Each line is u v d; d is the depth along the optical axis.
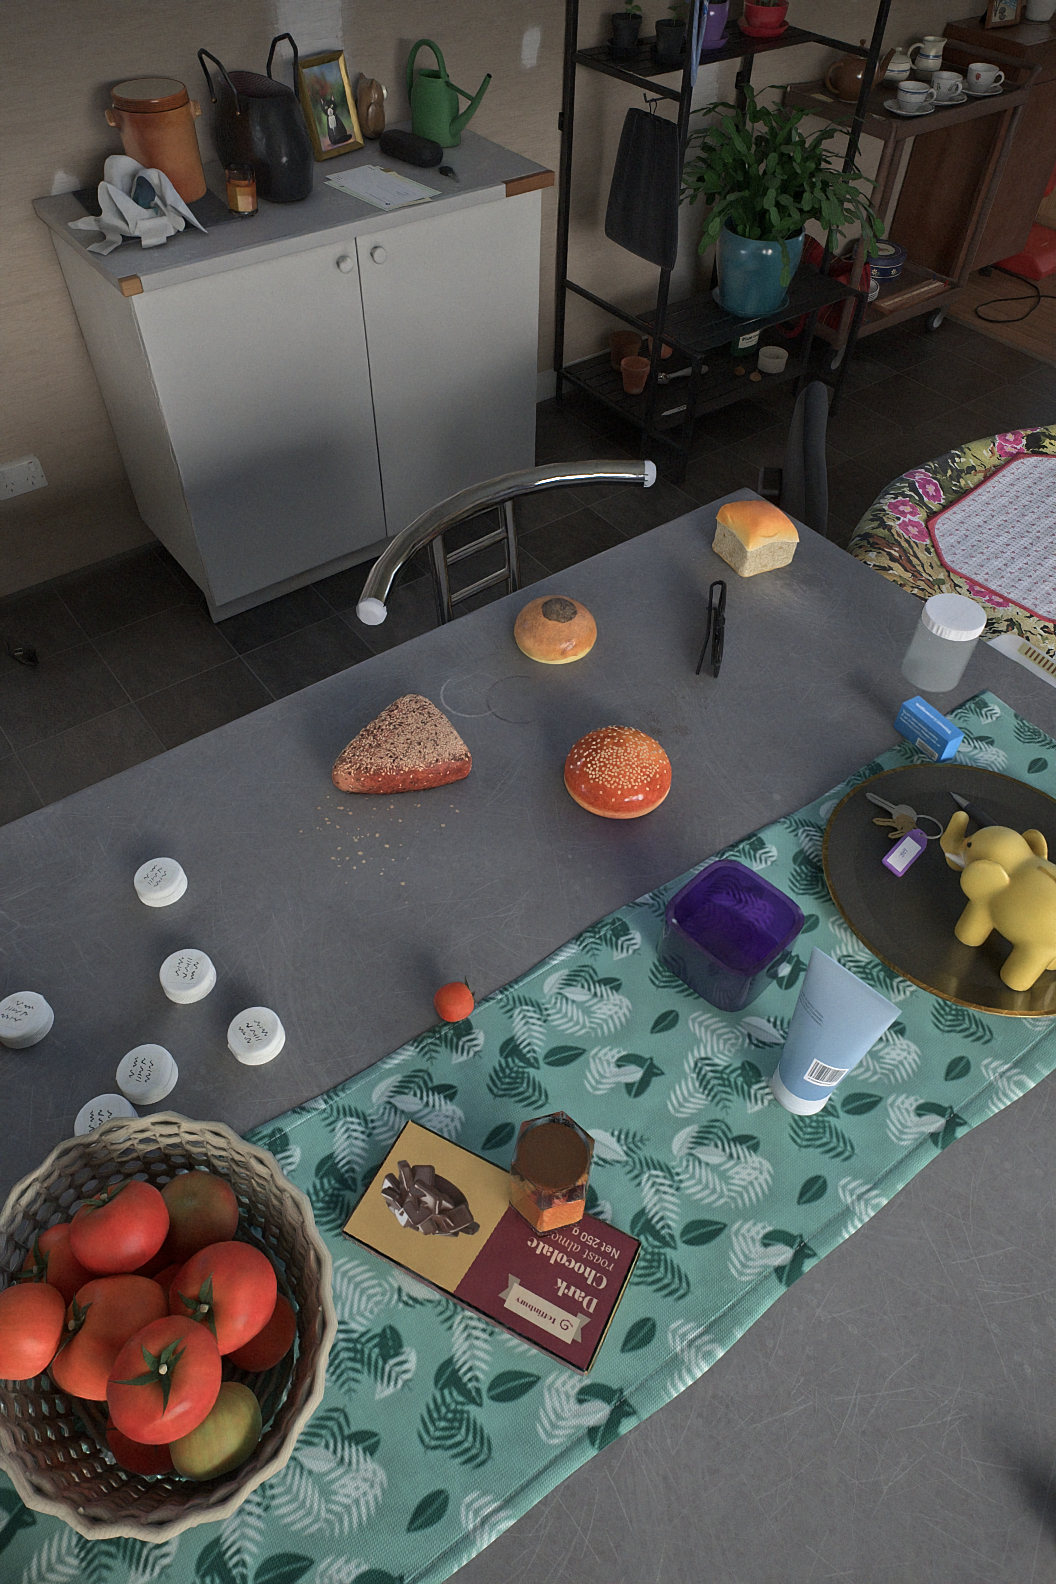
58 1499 0.533
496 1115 0.753
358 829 0.928
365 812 0.941
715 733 1.015
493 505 1.263
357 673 1.064
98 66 1.990
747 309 2.779
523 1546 0.586
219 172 2.165
